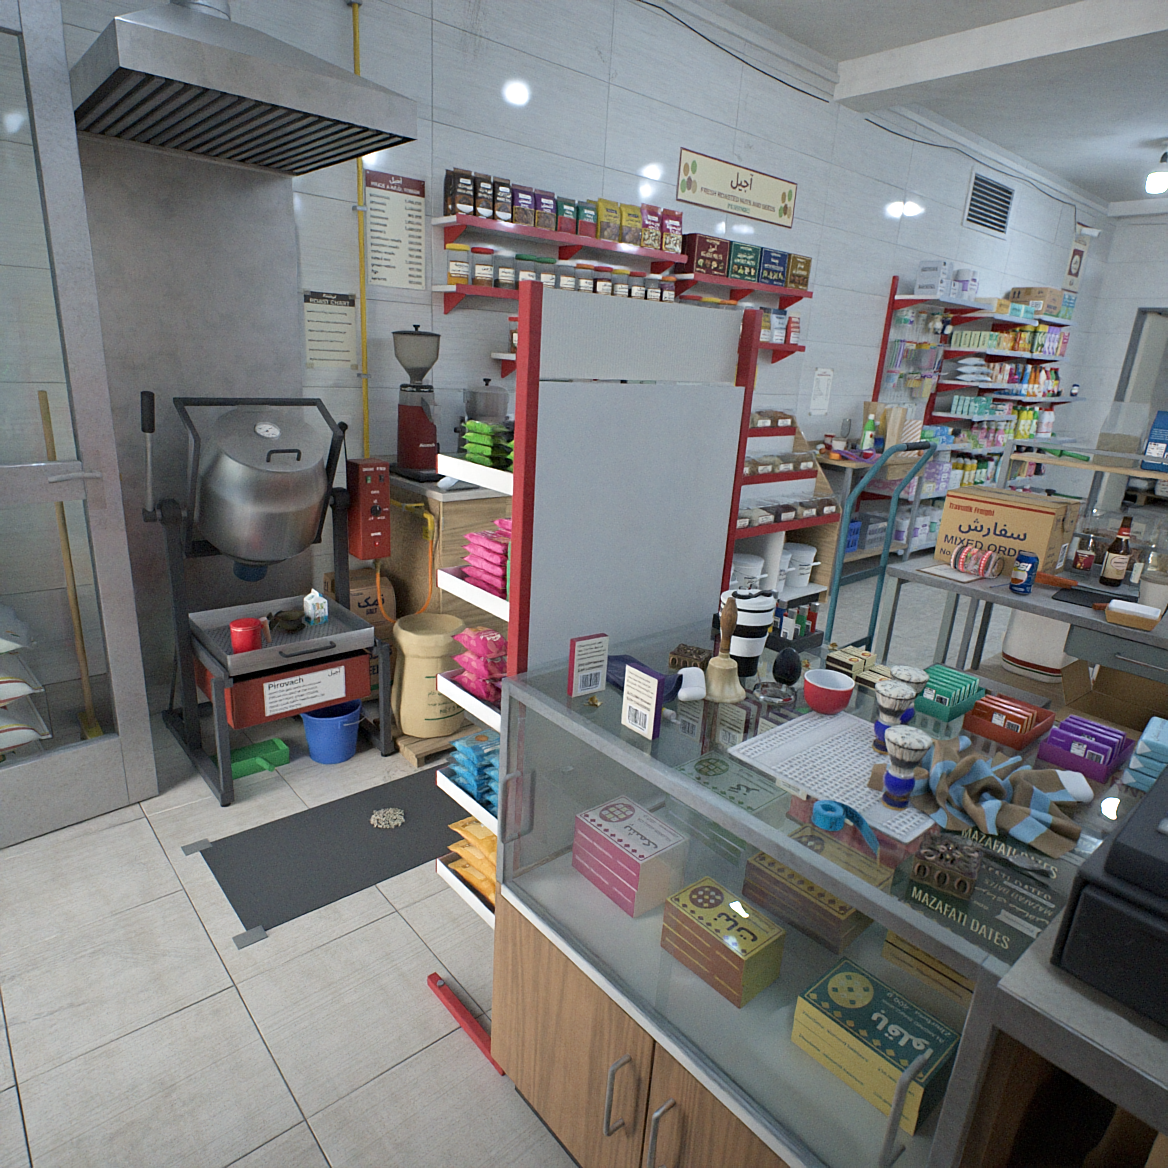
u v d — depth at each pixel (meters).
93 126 2.231
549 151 3.352
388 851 2.216
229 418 2.340
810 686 1.156
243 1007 1.683
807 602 4.721
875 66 4.244
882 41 4.077
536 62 3.201
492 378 3.473
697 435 1.425
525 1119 1.477
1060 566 2.607
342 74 2.042
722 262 3.989
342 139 2.189
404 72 2.870
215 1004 1.686
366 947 1.868
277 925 1.916
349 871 2.124
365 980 1.772
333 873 2.112
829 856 1.384
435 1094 1.515
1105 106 4.835
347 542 2.733
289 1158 1.381
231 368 2.747
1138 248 7.604
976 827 1.122
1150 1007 0.631
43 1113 1.433
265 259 2.724
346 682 2.552
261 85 1.839
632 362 1.309
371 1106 1.484
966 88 4.134
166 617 2.832
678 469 1.417
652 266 3.885
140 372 2.569
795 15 3.834
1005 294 6.534
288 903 1.991
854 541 5.147
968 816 0.931
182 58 1.726
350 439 3.117
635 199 3.725
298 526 2.424
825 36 4.059
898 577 2.556
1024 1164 0.967
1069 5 3.545
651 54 3.559
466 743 1.574
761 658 3.830
